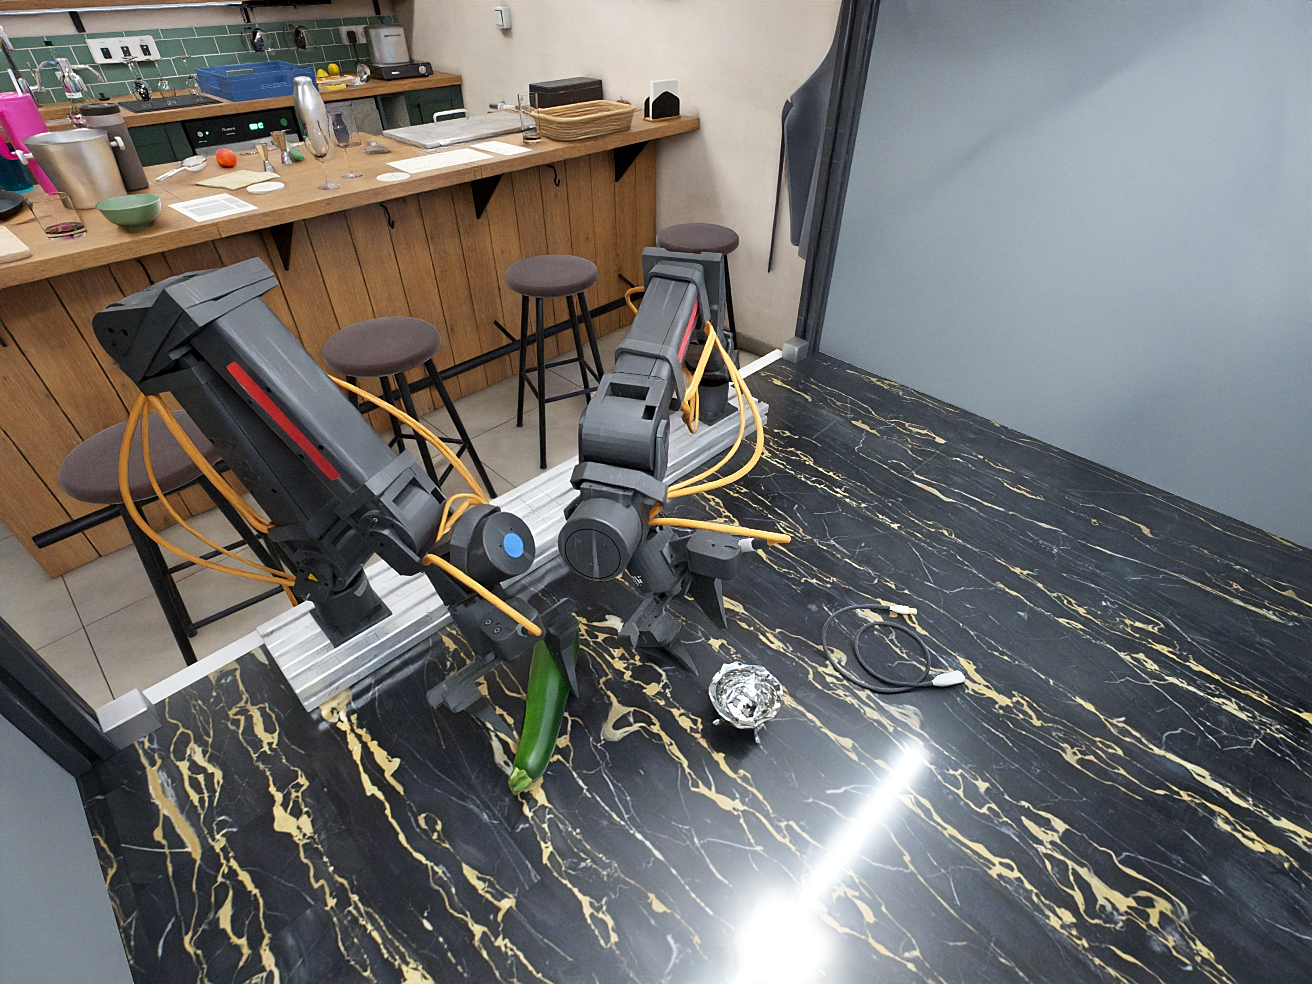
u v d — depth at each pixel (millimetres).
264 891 576
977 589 847
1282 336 825
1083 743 682
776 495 995
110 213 1520
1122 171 866
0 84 2810
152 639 1760
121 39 2983
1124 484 1013
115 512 1824
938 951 540
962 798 638
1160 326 912
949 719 703
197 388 551
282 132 2043
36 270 1428
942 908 564
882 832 613
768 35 2285
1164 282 887
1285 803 633
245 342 512
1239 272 827
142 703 681
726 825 619
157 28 3087
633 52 2718
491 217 2438
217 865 593
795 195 2483
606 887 578
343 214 2061
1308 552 897
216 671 753
